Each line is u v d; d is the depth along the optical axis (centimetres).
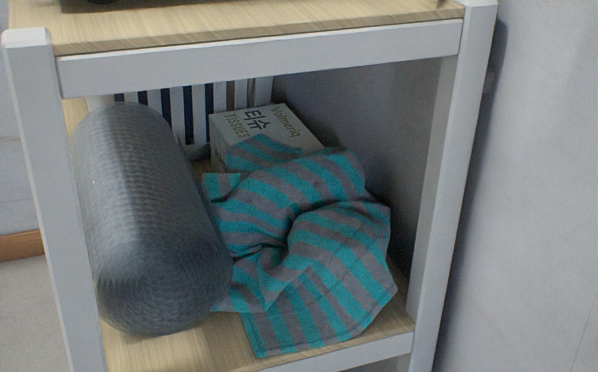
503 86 57.6
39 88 44.7
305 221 72.6
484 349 67.2
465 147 60.7
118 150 93.0
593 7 46.6
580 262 52.0
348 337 69.1
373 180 86.2
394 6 53.1
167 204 89.0
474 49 55.6
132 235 83.0
